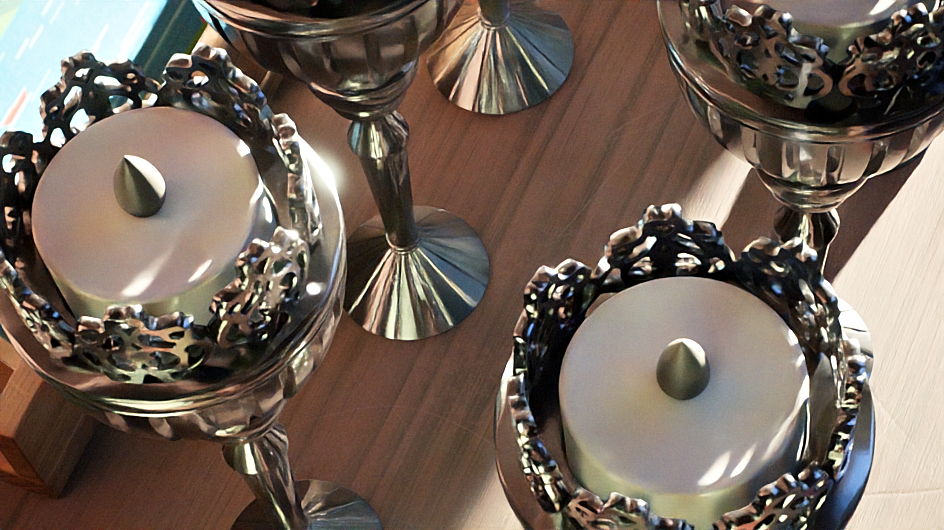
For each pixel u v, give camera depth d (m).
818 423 0.309
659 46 0.505
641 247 0.311
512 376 0.307
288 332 0.322
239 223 0.316
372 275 0.473
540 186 0.490
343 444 0.465
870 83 0.326
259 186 0.319
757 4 0.328
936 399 0.459
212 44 0.471
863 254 0.476
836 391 0.308
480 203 0.489
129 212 0.315
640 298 0.306
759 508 0.285
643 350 0.303
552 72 0.500
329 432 0.466
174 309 0.315
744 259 0.308
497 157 0.495
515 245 0.484
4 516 0.463
